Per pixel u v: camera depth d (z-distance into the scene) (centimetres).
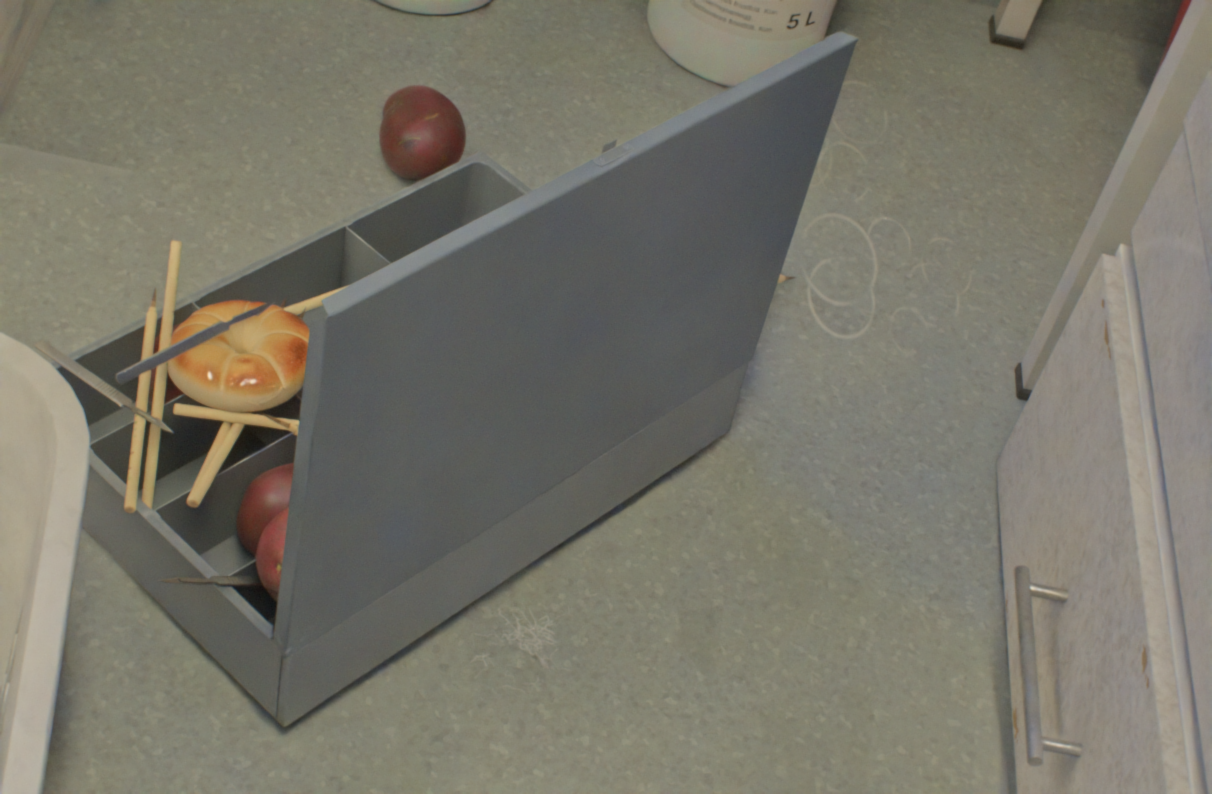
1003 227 193.1
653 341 145.4
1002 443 173.8
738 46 194.8
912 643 157.3
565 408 141.5
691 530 160.3
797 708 151.0
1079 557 145.1
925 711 153.2
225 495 145.7
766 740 148.5
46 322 161.0
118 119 178.1
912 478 168.9
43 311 161.7
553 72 194.8
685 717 148.4
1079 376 153.1
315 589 130.7
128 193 172.3
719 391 159.8
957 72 208.1
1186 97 156.1
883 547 163.2
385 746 141.6
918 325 181.6
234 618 137.1
